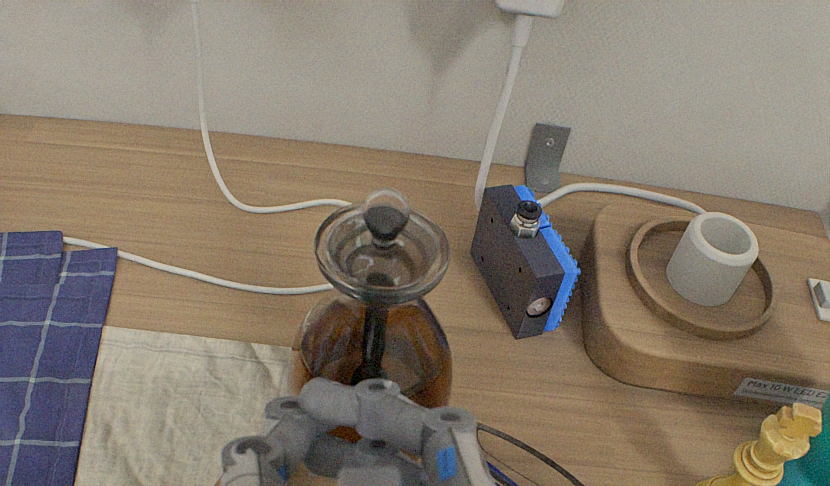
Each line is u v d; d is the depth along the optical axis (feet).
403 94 1.525
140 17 1.384
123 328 1.272
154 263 1.351
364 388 0.846
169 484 1.122
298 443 0.834
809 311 1.370
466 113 1.560
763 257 1.397
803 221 1.692
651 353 1.265
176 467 1.139
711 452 1.292
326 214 1.493
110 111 1.567
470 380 1.309
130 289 1.326
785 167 1.635
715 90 1.484
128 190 1.464
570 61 1.448
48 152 1.500
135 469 1.128
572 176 1.662
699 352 1.274
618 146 1.614
